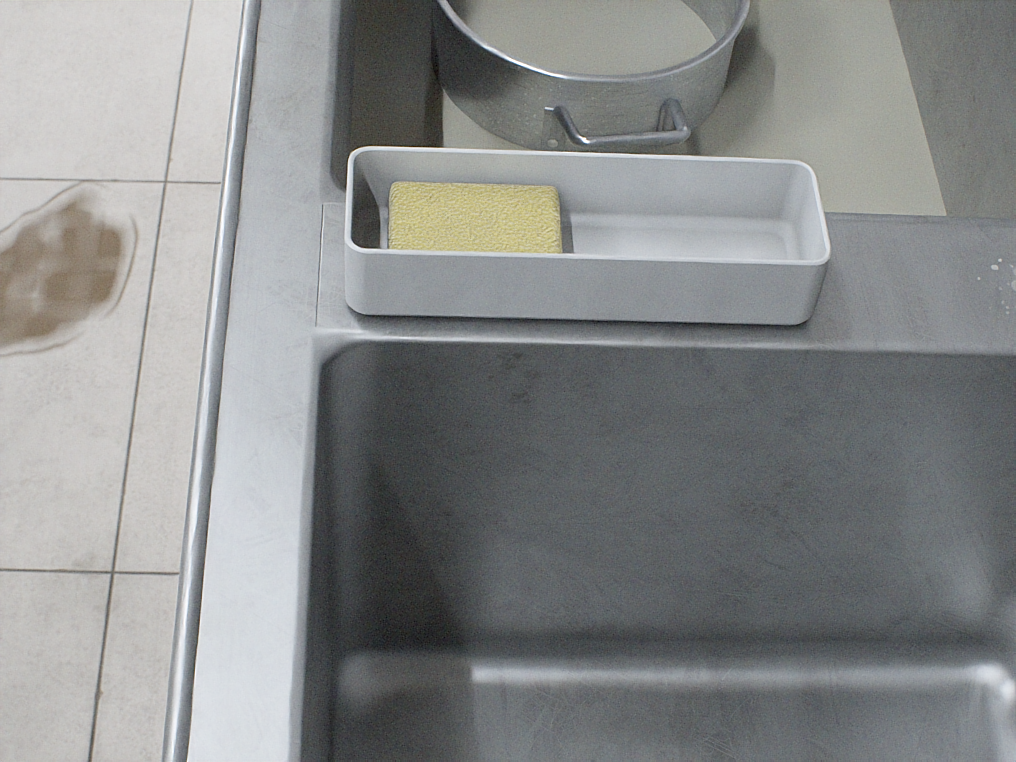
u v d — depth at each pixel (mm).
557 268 909
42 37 2401
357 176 955
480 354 942
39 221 2180
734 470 1034
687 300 932
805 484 1048
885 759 1176
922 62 1474
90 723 1748
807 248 961
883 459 1030
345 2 1184
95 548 1880
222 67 2383
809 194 959
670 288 924
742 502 1061
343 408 964
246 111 1030
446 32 1410
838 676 1210
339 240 974
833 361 954
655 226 991
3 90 2328
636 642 1192
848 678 1210
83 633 1813
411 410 980
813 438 1011
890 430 1007
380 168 955
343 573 1093
